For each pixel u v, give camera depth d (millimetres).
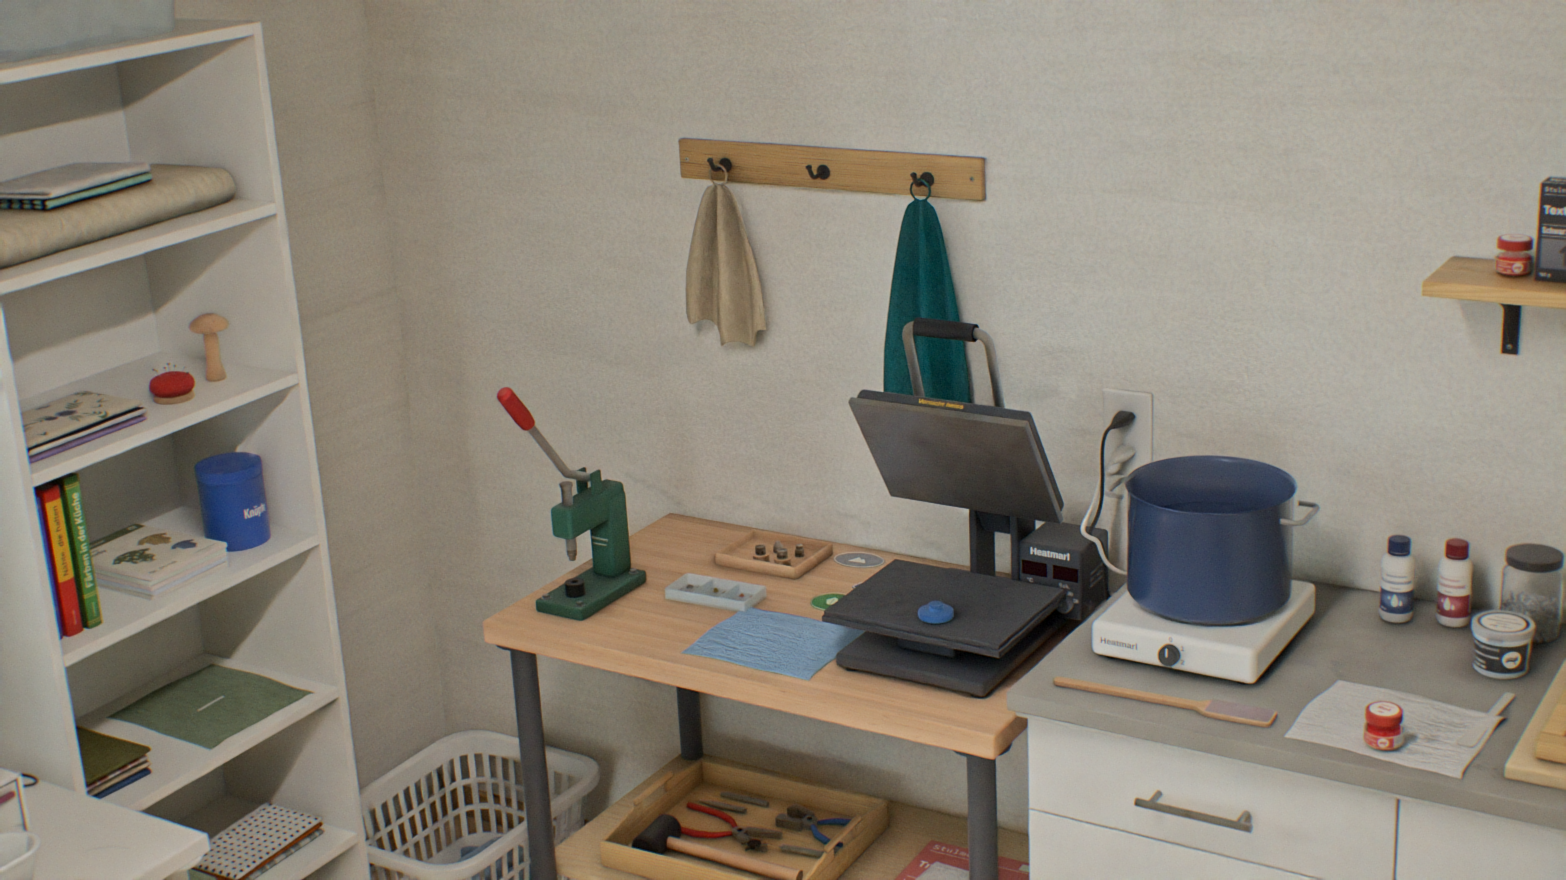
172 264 3511
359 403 4099
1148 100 3184
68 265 3000
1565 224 2804
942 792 3791
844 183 3497
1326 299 3126
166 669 3700
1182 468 3121
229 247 3424
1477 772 2649
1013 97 3303
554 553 4132
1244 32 3072
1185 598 2948
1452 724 2775
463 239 4014
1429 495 3131
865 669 3189
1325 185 3075
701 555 3706
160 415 3235
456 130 3942
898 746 3814
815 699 3142
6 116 3268
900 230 3439
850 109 3469
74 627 3150
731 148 3598
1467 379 3048
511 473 4130
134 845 2930
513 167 3895
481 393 4109
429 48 3918
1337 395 3162
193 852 2932
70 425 3094
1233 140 3130
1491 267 2929
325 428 4026
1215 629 2956
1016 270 3392
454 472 4214
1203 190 3179
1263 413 3235
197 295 3500
